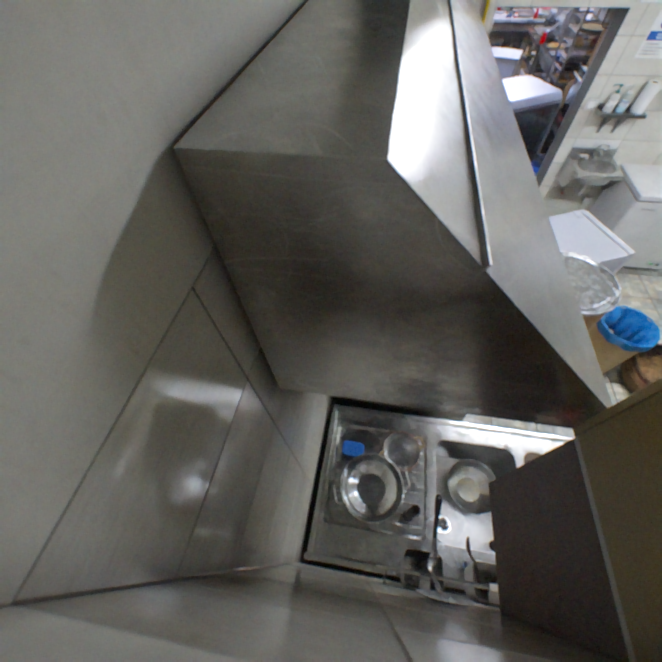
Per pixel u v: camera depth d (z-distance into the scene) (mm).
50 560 245
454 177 419
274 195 338
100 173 249
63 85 215
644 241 3149
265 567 866
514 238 544
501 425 2516
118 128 261
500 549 891
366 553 1377
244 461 619
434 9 823
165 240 331
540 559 696
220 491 528
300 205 343
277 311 508
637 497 471
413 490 1518
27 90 195
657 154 3088
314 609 409
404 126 352
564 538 624
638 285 3311
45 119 207
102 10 236
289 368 669
